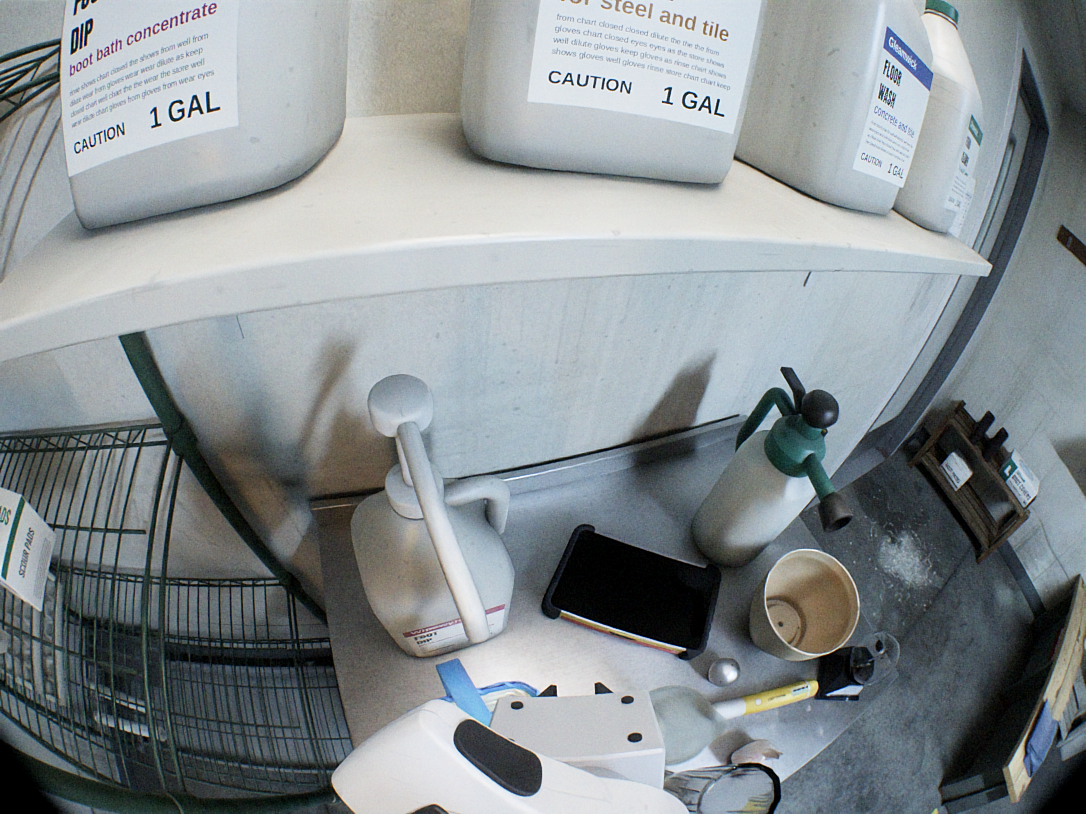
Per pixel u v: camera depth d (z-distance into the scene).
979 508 1.539
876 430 1.815
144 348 0.295
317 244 0.119
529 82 0.162
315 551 0.632
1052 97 0.608
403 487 0.313
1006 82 0.482
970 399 1.739
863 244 0.208
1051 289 1.119
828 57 0.207
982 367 1.649
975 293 1.369
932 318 0.987
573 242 0.145
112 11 0.059
